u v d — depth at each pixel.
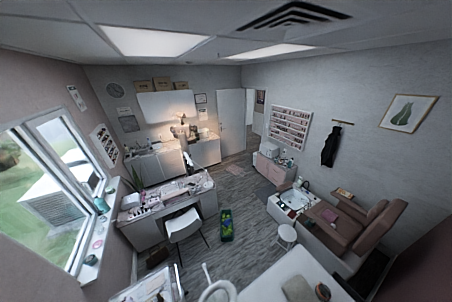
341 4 0.515
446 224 1.319
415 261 1.303
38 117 1.132
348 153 2.040
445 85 1.232
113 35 0.776
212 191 2.277
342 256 1.614
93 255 1.132
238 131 4.294
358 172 1.997
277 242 2.018
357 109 1.810
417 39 1.144
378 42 1.216
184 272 1.871
